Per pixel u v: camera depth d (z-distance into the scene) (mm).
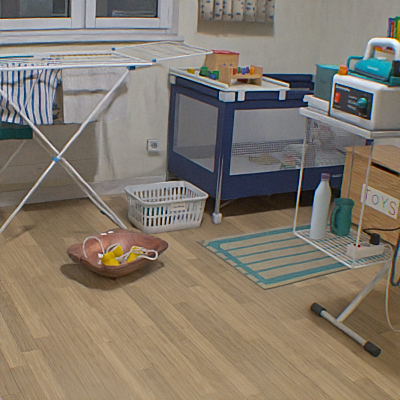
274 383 2214
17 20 3544
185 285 2928
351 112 2079
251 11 3826
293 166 3882
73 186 3963
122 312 2687
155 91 3957
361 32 3886
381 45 2035
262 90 3443
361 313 2686
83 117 3192
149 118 4007
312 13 4183
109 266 2819
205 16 3745
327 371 2277
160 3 3823
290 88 4324
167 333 2535
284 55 4214
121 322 2610
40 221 3627
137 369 2298
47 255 3203
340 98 2120
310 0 4141
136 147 4043
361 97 2022
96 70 3137
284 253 3271
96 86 3163
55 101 3252
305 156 3733
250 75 3449
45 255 3202
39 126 3664
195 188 3656
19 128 3369
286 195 4160
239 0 3764
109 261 2917
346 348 2423
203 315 2672
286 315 2675
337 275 3043
